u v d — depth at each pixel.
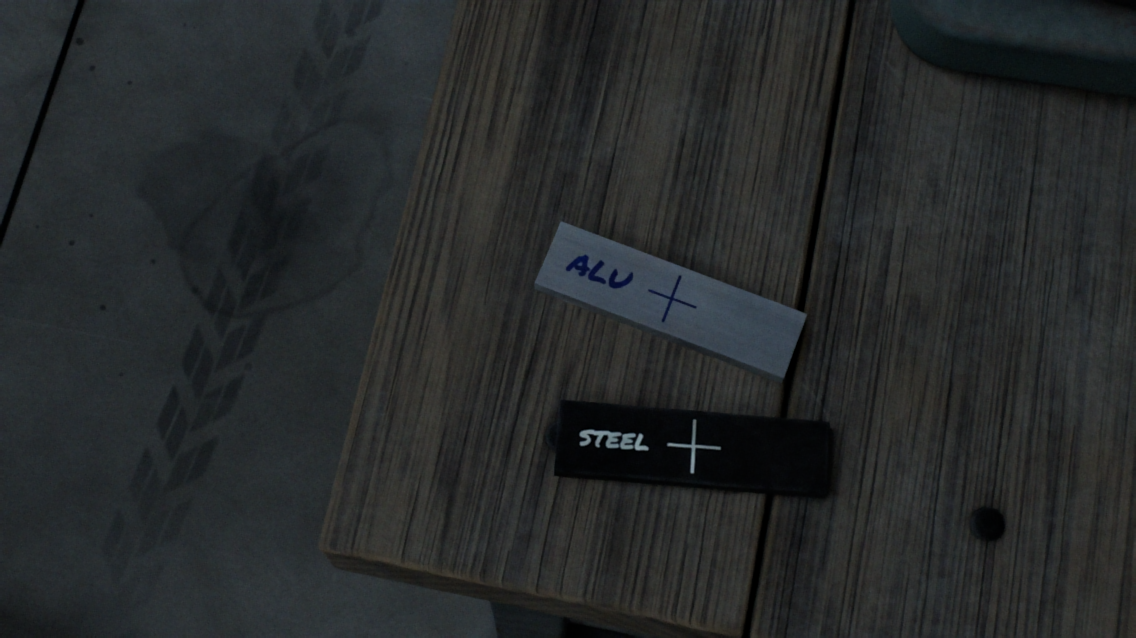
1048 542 0.621
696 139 0.671
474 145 0.668
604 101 0.676
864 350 0.644
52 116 1.648
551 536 0.617
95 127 1.646
